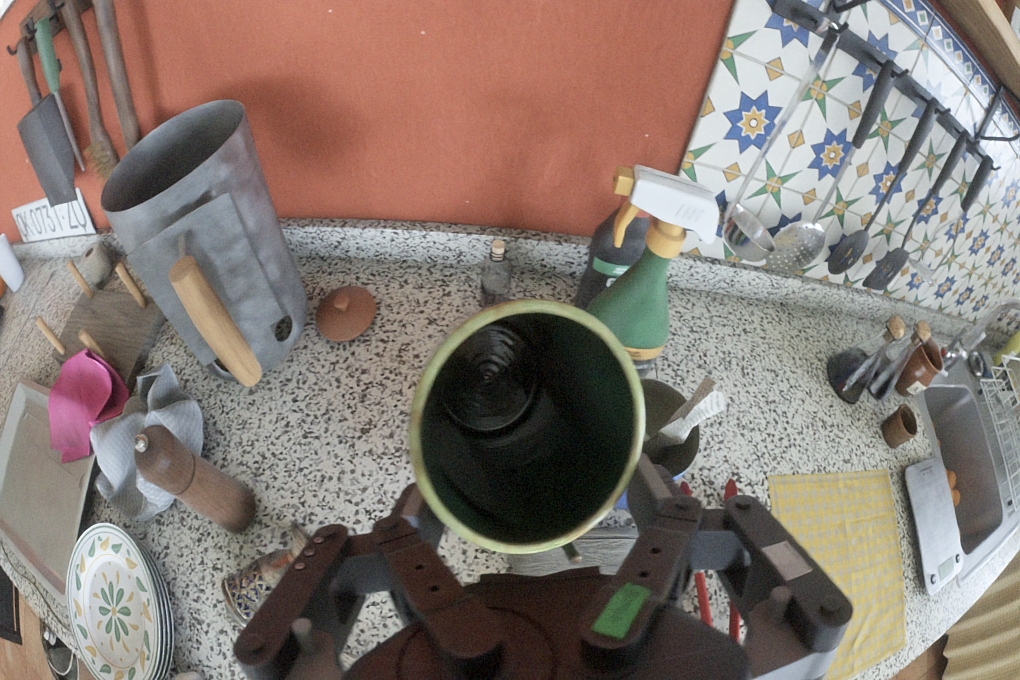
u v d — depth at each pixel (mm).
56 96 230
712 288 605
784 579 70
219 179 286
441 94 408
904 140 357
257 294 356
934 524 374
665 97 399
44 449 302
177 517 333
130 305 457
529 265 584
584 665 61
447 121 435
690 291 607
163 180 347
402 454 425
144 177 316
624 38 351
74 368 367
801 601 62
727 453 460
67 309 449
